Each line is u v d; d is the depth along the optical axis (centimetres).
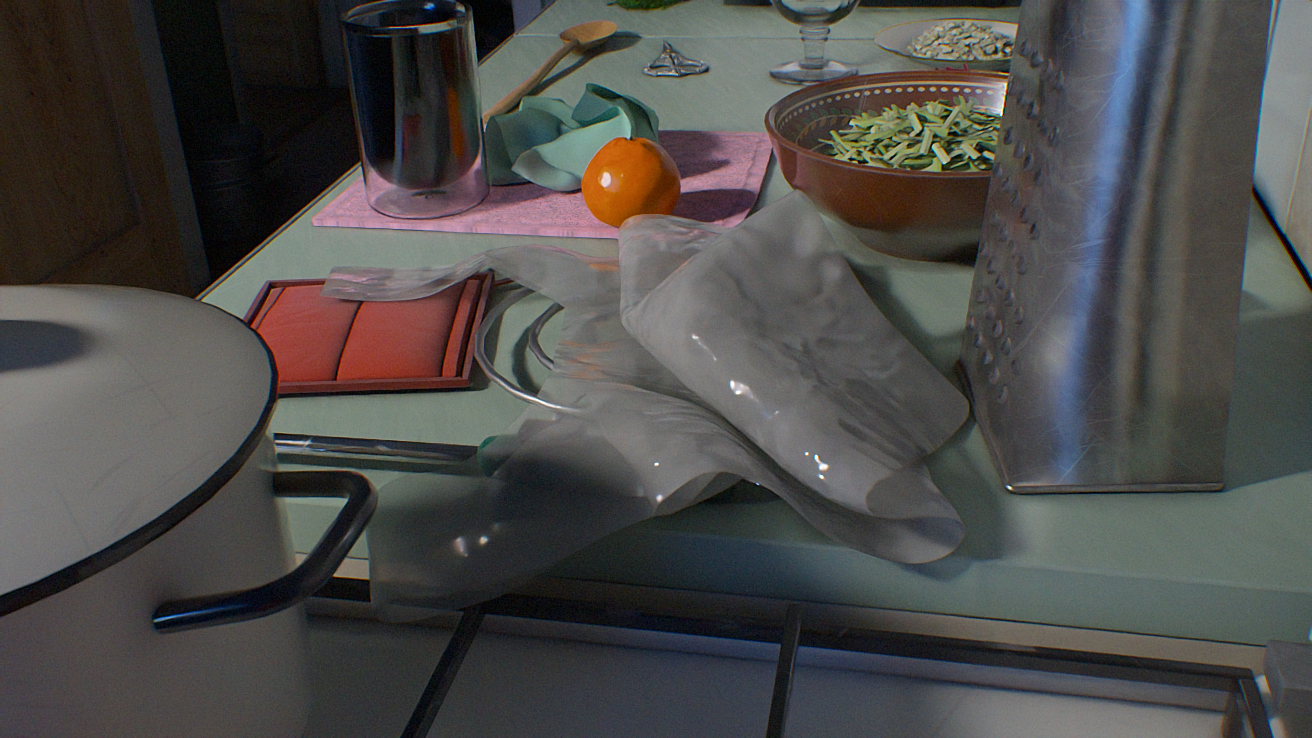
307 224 82.4
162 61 266.5
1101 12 44.7
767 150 91.0
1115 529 50.2
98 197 245.5
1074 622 49.2
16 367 35.0
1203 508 51.2
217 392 36.6
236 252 305.1
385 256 77.3
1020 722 46.4
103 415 34.0
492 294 71.8
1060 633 49.6
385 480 55.2
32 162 228.3
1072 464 51.9
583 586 53.2
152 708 33.8
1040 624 49.7
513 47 121.6
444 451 54.1
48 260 234.2
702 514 52.0
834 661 49.0
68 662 31.5
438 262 76.2
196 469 33.7
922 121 73.7
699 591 52.2
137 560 32.2
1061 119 47.3
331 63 427.4
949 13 127.1
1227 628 47.9
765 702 47.8
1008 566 48.6
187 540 33.6
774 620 47.3
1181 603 47.8
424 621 52.2
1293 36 75.3
